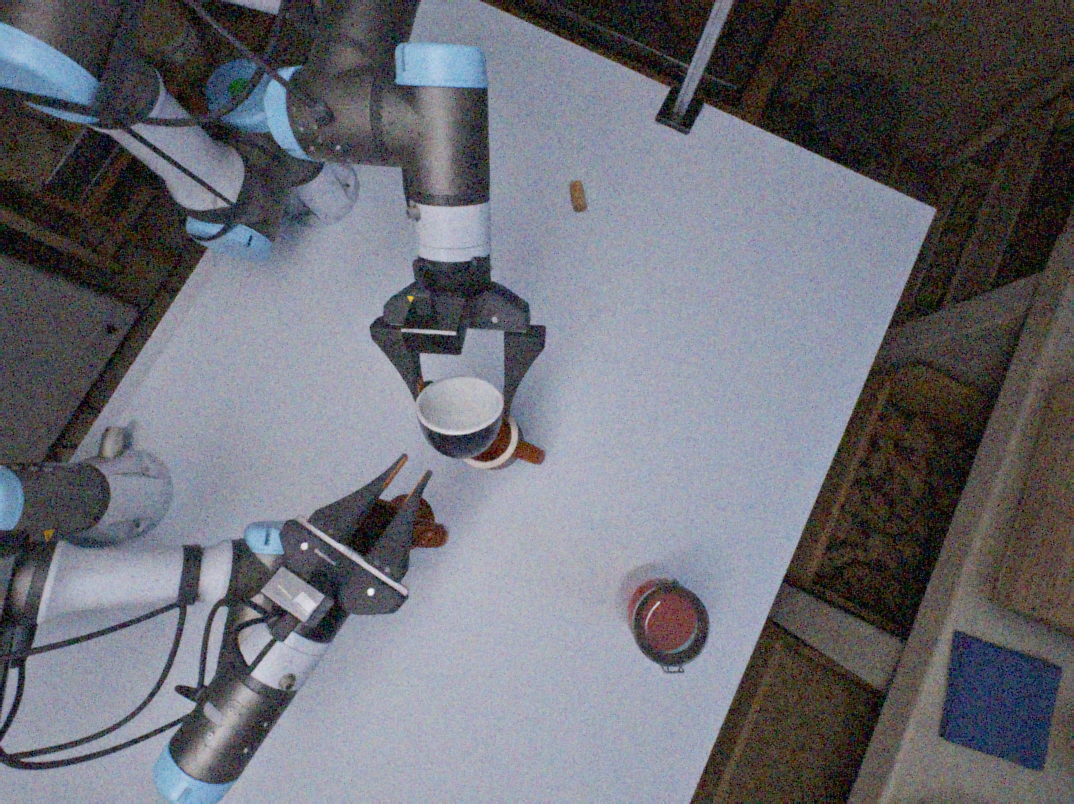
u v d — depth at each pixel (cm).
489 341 72.4
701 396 71.4
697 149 77.3
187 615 66.3
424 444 70.0
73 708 64.5
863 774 71.7
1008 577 69.9
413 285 41.3
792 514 69.0
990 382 117.6
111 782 63.2
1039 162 129.9
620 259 74.5
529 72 79.1
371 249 74.4
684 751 64.3
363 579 42.0
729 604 67.1
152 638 65.9
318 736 64.2
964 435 142.3
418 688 65.2
